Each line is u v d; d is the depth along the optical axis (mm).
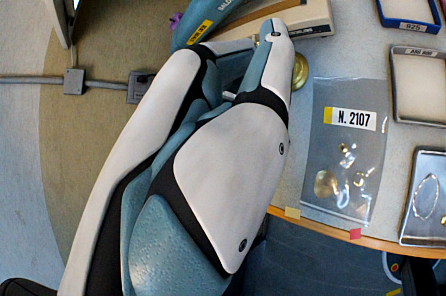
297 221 288
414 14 93
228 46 62
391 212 152
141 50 511
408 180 134
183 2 600
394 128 160
